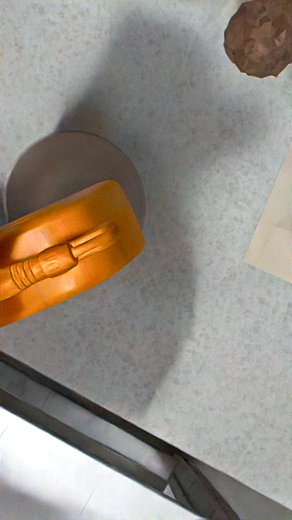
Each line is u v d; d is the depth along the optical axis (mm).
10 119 764
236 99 787
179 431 811
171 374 804
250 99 789
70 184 768
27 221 434
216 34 780
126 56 772
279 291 810
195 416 811
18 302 442
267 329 812
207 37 779
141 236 488
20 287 423
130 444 1583
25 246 433
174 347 802
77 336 790
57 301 443
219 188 793
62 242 432
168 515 914
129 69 773
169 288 796
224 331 807
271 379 817
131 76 774
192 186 790
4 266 436
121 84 773
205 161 789
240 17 749
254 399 817
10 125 765
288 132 796
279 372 817
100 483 902
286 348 816
